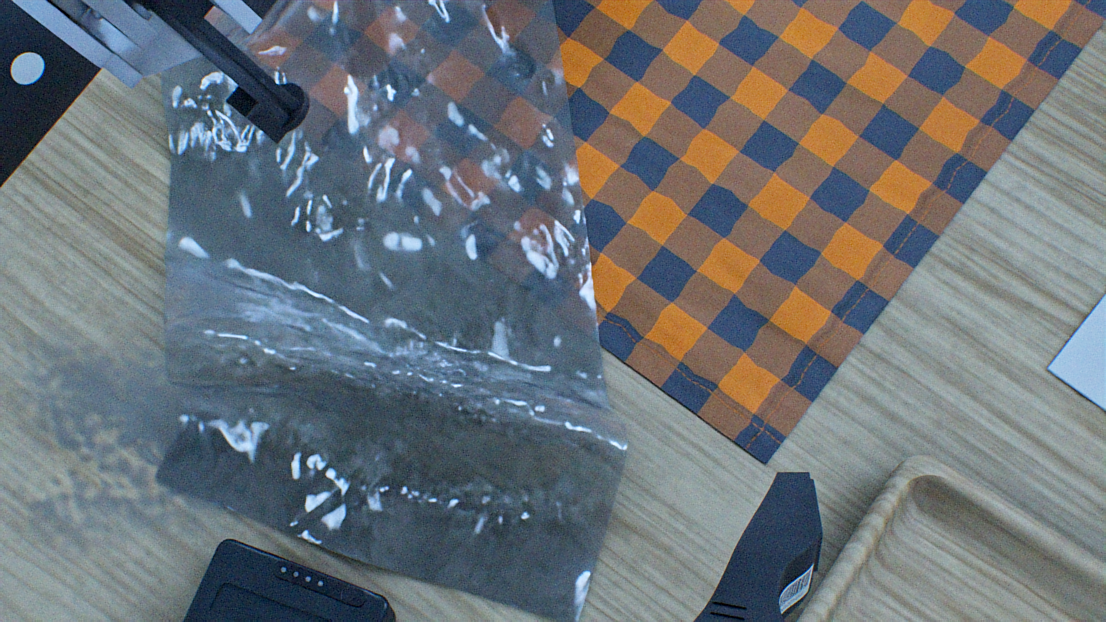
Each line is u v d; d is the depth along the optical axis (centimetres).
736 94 68.3
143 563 62.3
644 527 62.5
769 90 68.3
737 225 66.4
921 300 65.3
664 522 62.5
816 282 65.5
